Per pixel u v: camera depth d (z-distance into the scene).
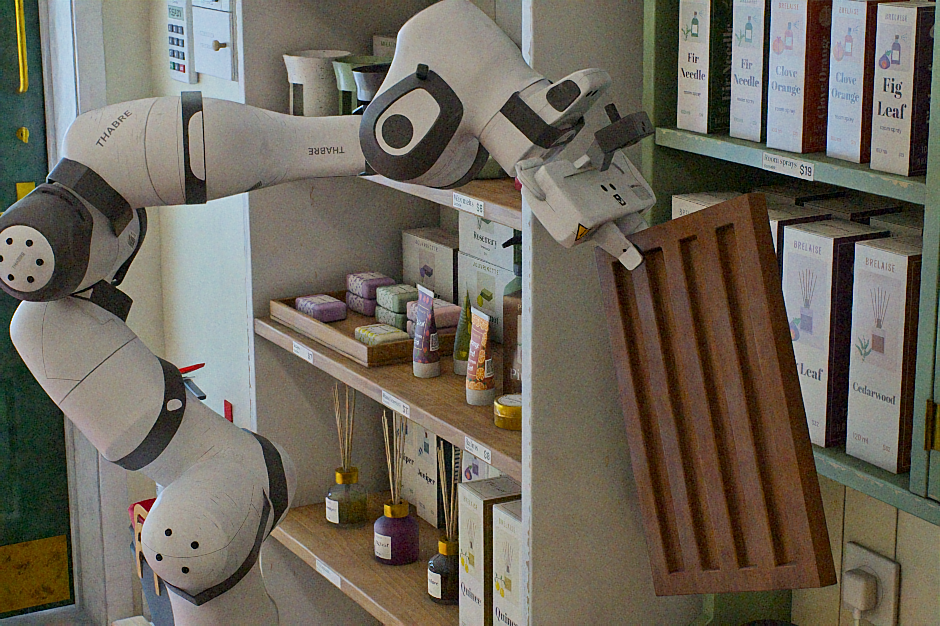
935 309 1.638
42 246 1.784
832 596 2.166
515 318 2.335
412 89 1.713
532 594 2.135
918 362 1.666
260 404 2.845
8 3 4.159
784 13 1.797
